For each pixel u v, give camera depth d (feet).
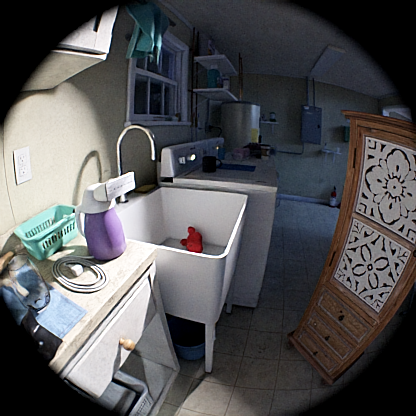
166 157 3.757
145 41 1.638
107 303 1.121
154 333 2.297
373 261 1.812
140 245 1.767
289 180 11.553
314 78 8.701
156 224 3.700
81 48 0.898
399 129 1.228
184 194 3.752
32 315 0.680
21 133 1.291
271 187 3.422
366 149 1.763
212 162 4.186
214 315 2.215
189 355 3.047
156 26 1.669
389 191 1.554
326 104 9.211
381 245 1.703
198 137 6.750
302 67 7.392
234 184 3.584
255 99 10.367
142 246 1.754
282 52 6.062
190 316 2.307
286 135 10.662
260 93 10.146
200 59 4.915
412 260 1.231
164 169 3.857
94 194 1.340
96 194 1.305
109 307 1.139
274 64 7.831
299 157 10.896
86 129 2.316
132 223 2.993
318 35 3.729
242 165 5.056
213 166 4.229
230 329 3.996
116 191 1.321
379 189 1.688
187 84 5.075
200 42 4.598
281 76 9.375
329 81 8.416
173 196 3.825
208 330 2.407
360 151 1.834
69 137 2.052
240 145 7.981
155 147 2.573
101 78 2.259
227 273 2.237
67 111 1.885
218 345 3.585
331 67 6.207
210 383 2.694
